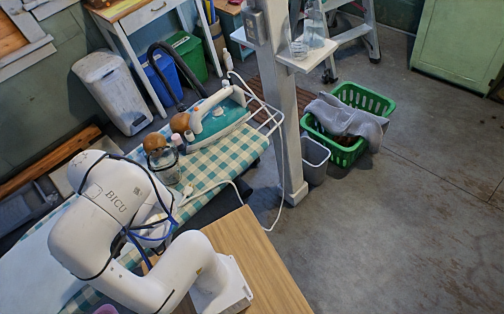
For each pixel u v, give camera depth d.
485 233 1.671
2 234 2.082
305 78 2.618
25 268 0.973
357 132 1.873
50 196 2.292
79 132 2.514
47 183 2.372
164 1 2.099
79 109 2.457
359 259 1.692
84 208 0.470
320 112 1.971
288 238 1.825
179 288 0.590
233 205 2.010
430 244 1.681
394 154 2.048
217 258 0.698
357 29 2.425
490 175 1.860
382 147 2.095
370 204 1.869
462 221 1.726
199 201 1.021
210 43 2.539
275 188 2.037
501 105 2.149
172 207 0.739
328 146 1.943
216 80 2.783
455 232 1.697
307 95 2.483
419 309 1.512
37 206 2.249
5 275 0.971
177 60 1.470
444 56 2.194
